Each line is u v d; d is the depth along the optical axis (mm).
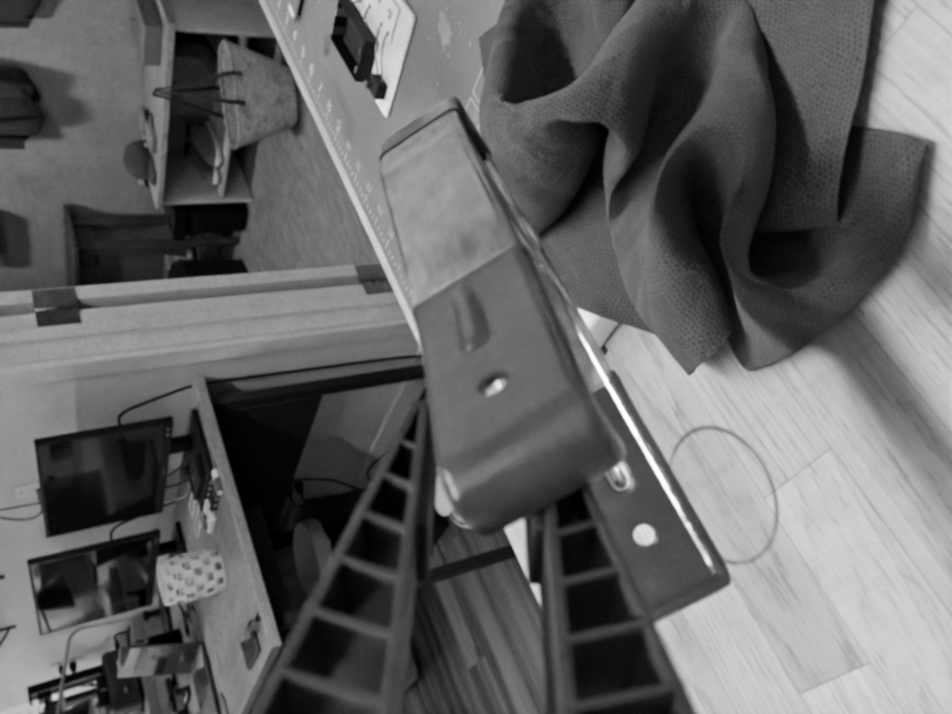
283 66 3125
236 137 3148
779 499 327
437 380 140
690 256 298
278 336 1976
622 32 301
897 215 258
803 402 311
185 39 3293
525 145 324
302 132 3162
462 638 2524
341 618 103
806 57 282
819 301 265
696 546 199
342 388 2153
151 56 3111
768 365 312
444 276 166
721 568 188
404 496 128
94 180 3825
